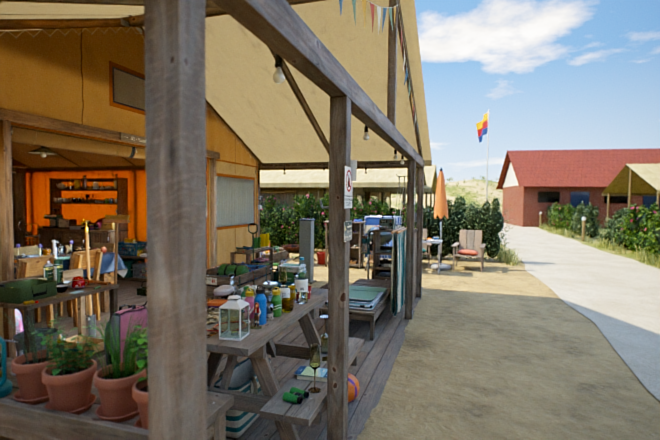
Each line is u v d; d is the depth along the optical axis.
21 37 3.256
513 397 3.143
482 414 2.889
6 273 3.112
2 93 3.134
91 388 1.482
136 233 7.924
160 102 0.846
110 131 3.999
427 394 3.179
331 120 2.057
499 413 2.905
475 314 5.450
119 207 7.683
